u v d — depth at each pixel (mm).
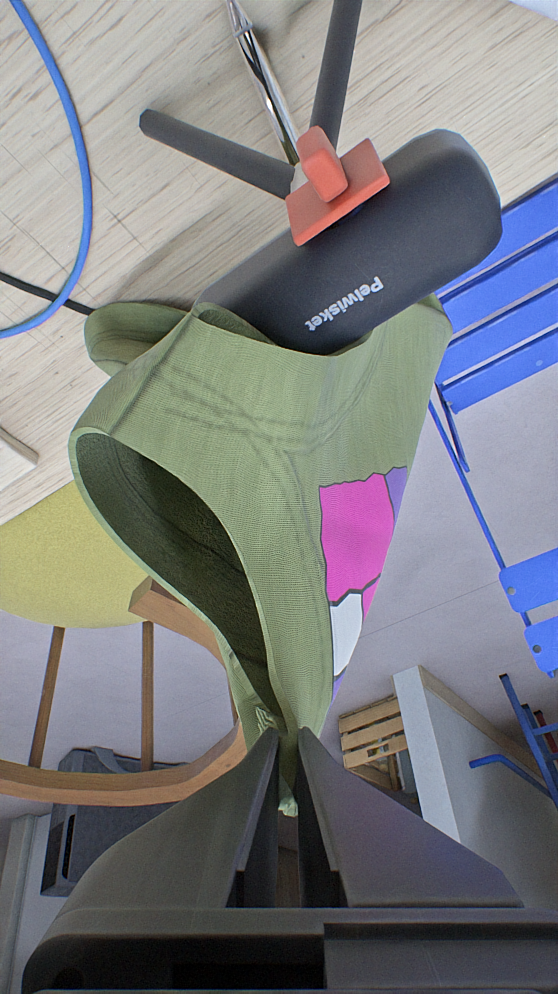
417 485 1594
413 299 182
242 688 175
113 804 1029
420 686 2254
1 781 981
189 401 152
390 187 167
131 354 321
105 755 2572
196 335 148
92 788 1003
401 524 1702
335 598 178
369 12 269
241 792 108
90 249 331
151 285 349
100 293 350
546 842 2709
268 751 131
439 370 772
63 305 349
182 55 274
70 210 316
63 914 73
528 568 671
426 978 63
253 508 161
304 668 162
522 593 670
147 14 262
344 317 183
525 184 327
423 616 2058
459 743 2316
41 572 1004
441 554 1818
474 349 754
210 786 111
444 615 2065
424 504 1650
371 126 301
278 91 280
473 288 695
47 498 897
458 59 284
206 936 68
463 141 166
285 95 288
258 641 173
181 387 151
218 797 106
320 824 97
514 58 286
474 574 1908
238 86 284
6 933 2734
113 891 76
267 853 114
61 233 324
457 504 1662
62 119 287
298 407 162
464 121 303
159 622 724
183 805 103
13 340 366
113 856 85
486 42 280
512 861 2237
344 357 183
